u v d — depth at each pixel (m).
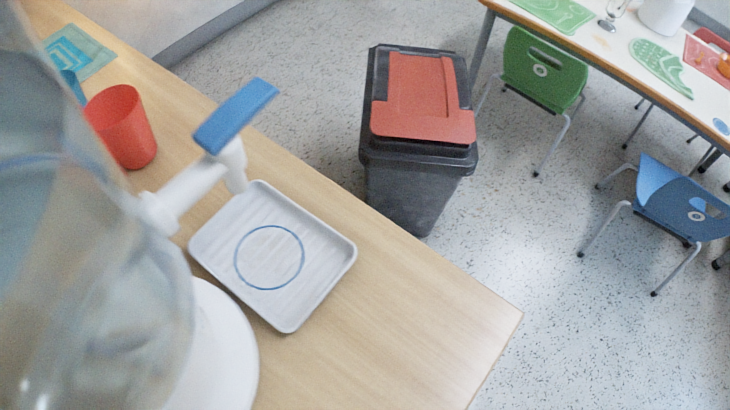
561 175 1.442
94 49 0.600
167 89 0.545
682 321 1.146
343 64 1.709
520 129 1.552
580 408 1.016
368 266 0.416
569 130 1.567
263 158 0.483
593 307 1.177
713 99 1.008
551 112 1.282
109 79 0.558
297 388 0.352
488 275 1.229
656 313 1.163
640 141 1.564
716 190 1.449
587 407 1.017
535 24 1.119
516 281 1.221
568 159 1.485
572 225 1.331
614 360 1.087
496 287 1.209
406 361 0.368
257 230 0.429
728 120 0.963
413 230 1.249
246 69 1.682
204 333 0.296
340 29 1.847
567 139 1.540
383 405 0.346
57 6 0.690
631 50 1.083
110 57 0.586
